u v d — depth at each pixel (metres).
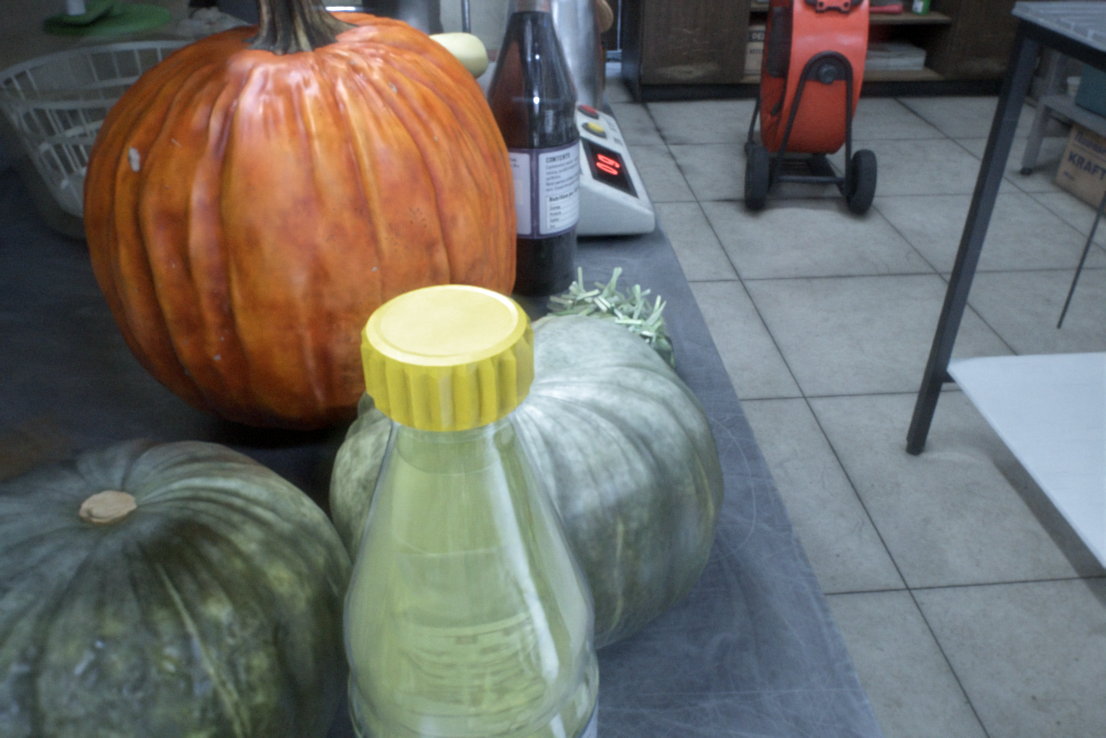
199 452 0.346
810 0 2.696
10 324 0.654
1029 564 1.603
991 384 1.693
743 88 4.086
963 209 2.995
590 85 0.998
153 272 0.432
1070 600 1.529
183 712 0.265
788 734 0.365
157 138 0.426
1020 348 2.235
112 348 0.625
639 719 0.372
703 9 3.822
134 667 0.263
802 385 2.096
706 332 0.642
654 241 0.773
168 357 0.469
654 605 0.363
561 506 0.333
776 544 0.459
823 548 1.640
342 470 0.372
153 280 0.443
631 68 4.147
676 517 0.356
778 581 0.437
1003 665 1.415
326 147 0.425
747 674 0.391
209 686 0.271
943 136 3.647
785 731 0.367
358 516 0.360
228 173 0.418
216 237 0.424
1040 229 2.857
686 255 2.693
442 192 0.463
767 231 2.842
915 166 3.347
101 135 0.467
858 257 2.680
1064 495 1.422
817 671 0.392
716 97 4.100
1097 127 2.844
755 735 0.365
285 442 0.533
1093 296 2.470
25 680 0.256
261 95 0.427
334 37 0.490
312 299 0.440
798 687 0.385
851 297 2.465
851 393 2.067
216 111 0.425
